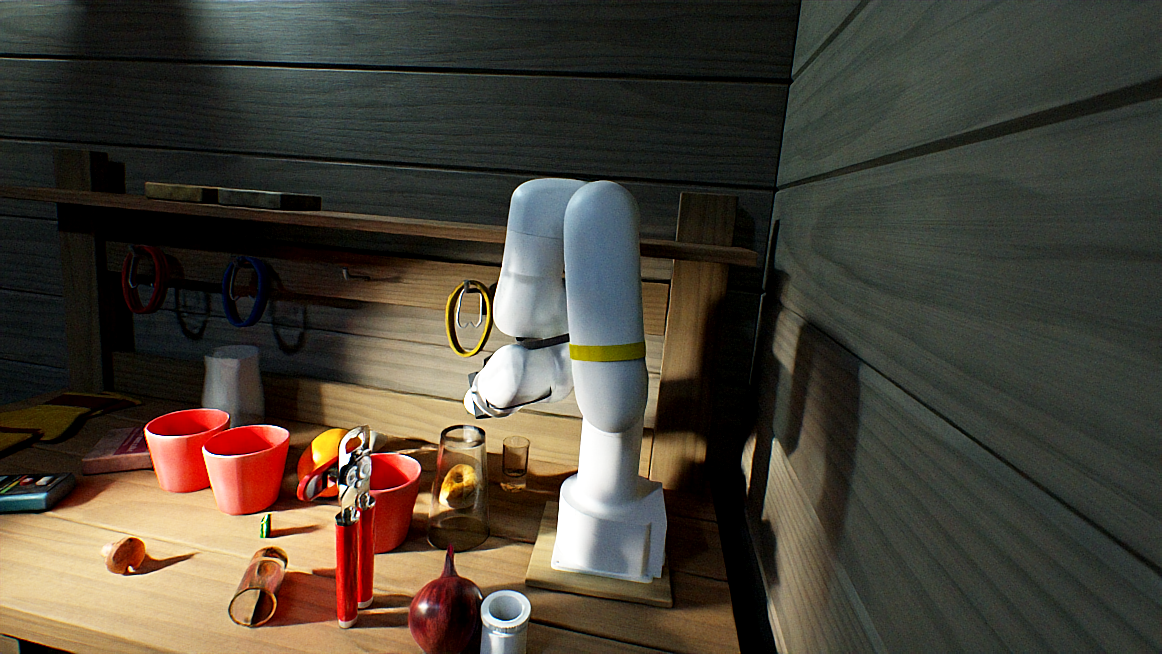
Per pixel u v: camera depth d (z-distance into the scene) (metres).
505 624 0.509
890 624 0.351
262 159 1.034
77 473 0.806
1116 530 0.195
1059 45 0.251
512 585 0.640
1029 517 0.238
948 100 0.347
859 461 0.426
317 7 0.969
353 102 0.982
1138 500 0.188
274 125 1.018
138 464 0.825
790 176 0.769
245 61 1.012
